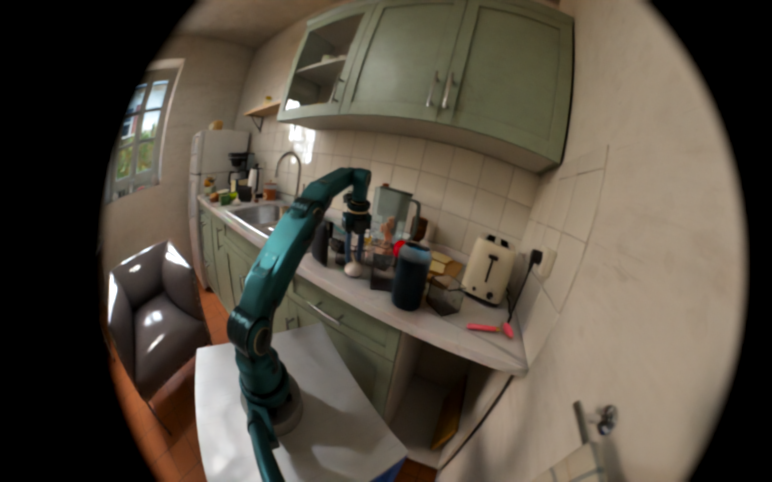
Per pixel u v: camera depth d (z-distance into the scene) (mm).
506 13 406
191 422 378
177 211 1011
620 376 147
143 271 317
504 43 466
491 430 491
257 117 1214
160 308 404
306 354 482
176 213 1002
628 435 90
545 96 490
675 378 59
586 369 226
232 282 929
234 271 879
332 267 638
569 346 300
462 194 956
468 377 1025
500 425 451
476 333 531
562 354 315
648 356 111
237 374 322
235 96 1222
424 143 943
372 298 551
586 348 246
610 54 168
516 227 914
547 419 269
